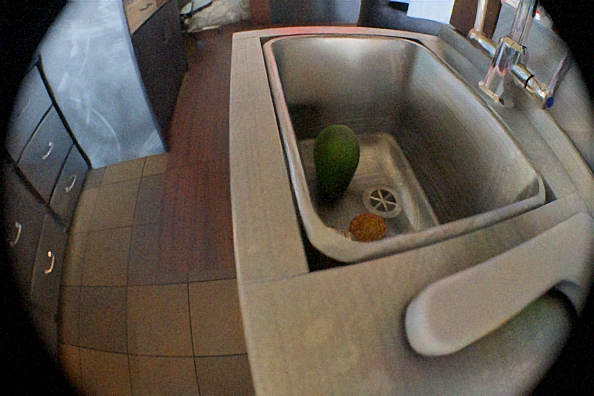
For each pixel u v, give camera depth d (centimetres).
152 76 116.2
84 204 117.7
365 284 12.8
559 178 17.9
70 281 90.3
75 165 110.5
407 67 36.3
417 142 39.6
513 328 10.6
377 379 9.9
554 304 10.9
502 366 9.3
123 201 120.2
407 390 9.4
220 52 220.6
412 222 37.0
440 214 36.1
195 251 106.7
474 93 25.3
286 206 15.5
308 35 31.5
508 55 19.8
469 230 14.9
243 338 86.7
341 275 13.1
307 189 16.5
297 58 33.5
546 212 15.4
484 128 24.5
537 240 11.2
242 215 15.0
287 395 9.5
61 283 88.5
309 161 43.4
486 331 8.7
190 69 201.8
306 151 44.8
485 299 9.5
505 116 23.1
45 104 79.2
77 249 101.1
